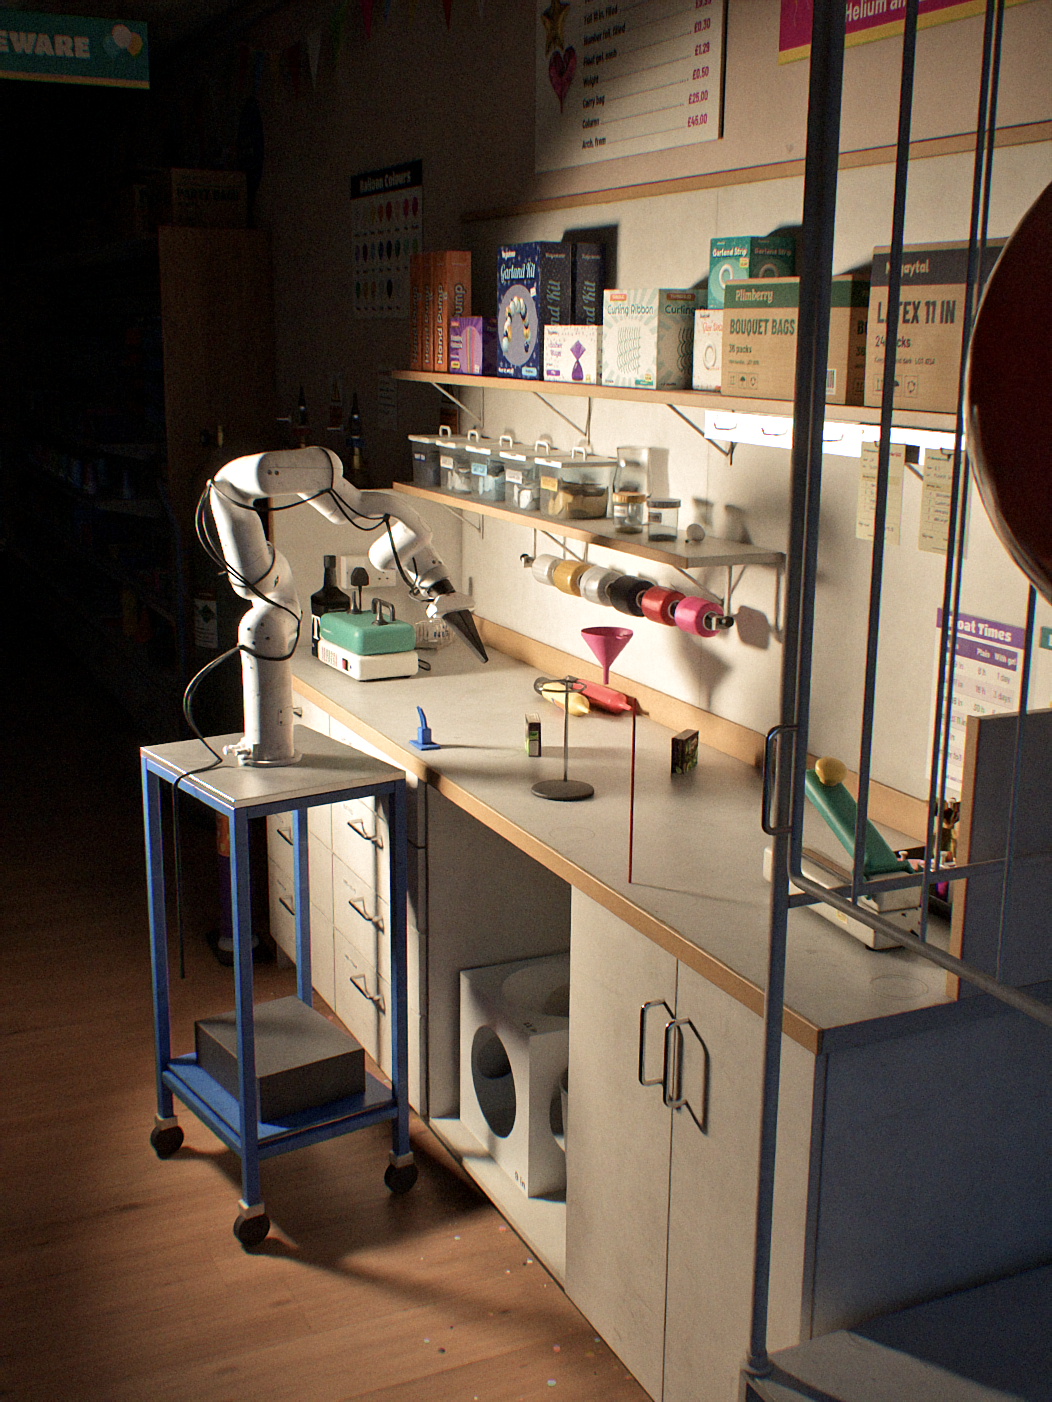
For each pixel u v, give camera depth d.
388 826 3.434
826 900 1.744
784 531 3.010
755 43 2.972
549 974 3.427
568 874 2.594
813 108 1.634
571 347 3.353
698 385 3.008
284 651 3.093
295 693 3.990
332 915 3.874
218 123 6.357
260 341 5.928
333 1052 3.236
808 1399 1.927
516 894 3.391
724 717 3.267
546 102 3.745
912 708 2.710
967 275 1.457
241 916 2.953
